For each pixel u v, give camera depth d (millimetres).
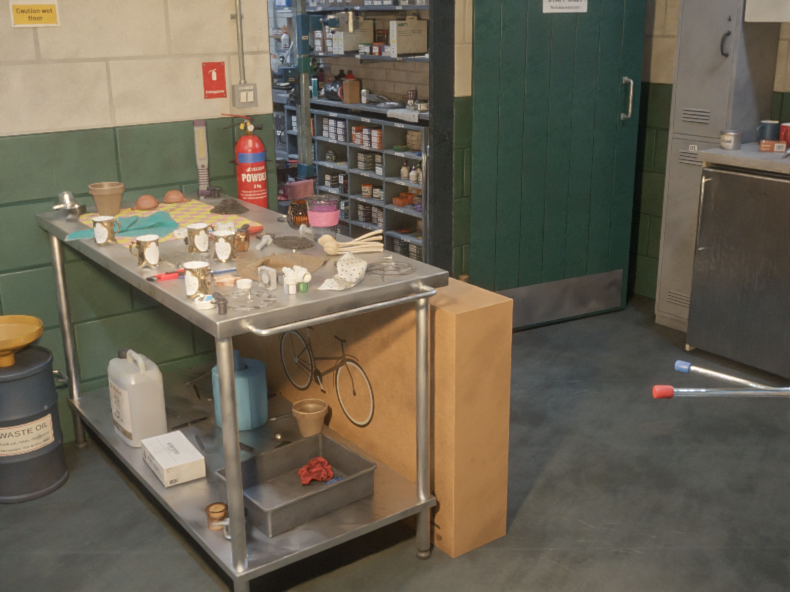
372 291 2211
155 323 3420
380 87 5915
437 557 2620
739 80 3925
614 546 2662
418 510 2529
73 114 3060
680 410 3544
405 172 5354
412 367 2597
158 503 2924
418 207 5266
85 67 3046
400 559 2612
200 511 2503
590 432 3371
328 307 2145
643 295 4926
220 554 2305
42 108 2997
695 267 3985
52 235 3049
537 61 4042
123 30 3091
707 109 4040
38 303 3144
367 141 5505
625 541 2686
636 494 2942
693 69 4060
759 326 3782
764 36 3954
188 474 2648
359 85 6107
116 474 3109
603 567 2564
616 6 4163
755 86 4003
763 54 3981
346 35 5483
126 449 2861
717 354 3980
